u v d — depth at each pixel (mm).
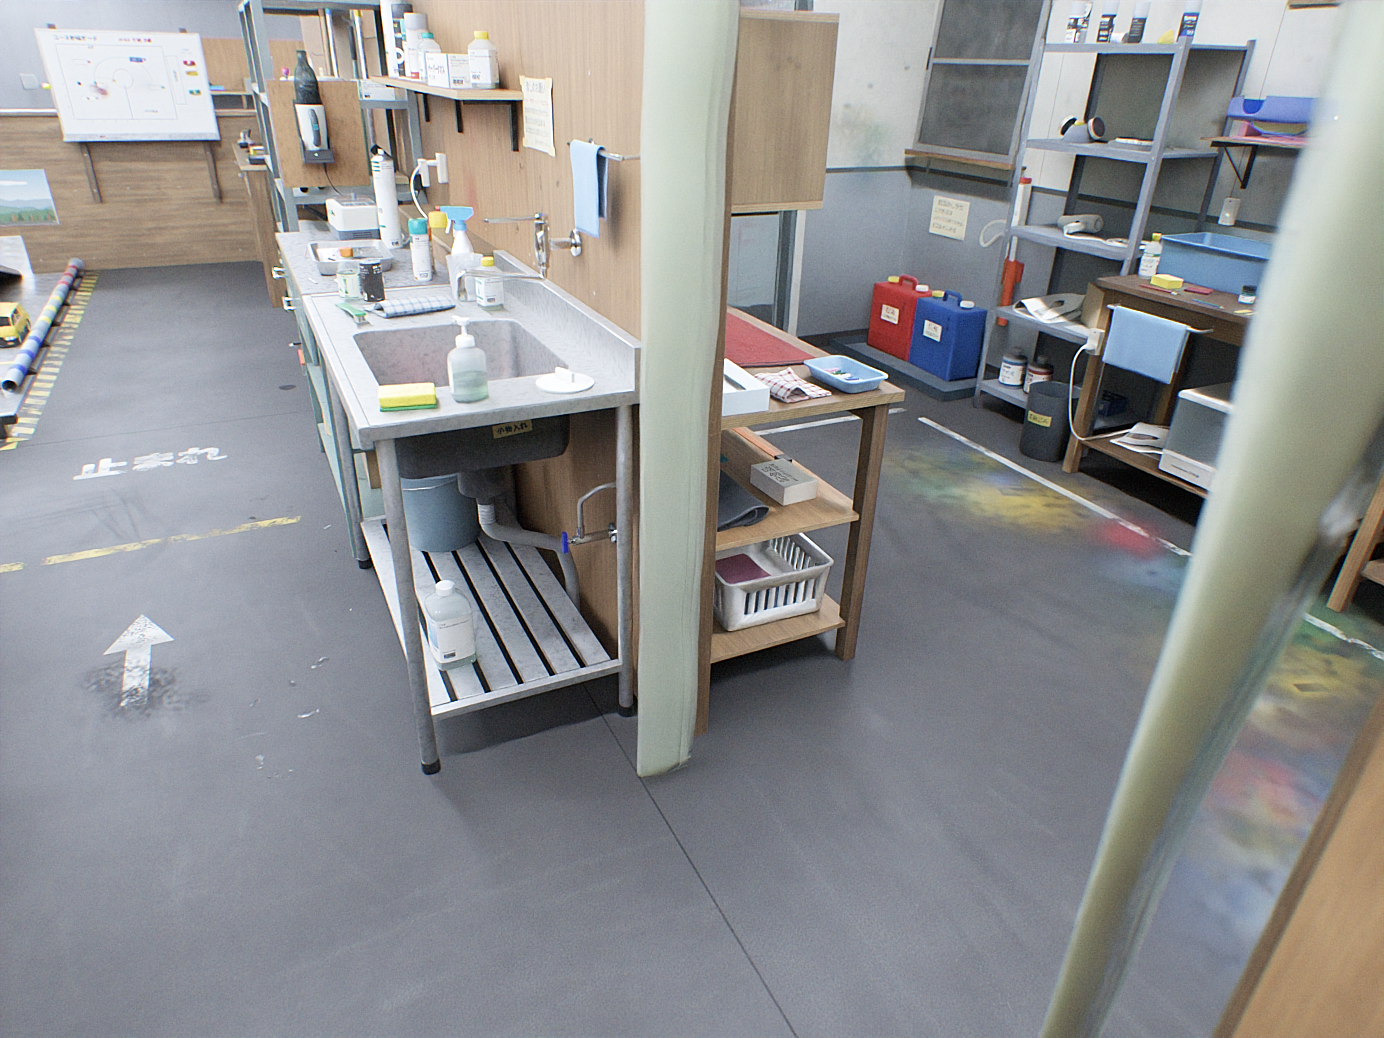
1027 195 4000
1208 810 1898
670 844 1780
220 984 1492
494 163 2451
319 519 2971
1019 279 4156
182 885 1666
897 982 1525
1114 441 3385
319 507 3049
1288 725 2152
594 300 1940
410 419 1570
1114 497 3274
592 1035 1430
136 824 1793
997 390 3959
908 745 2056
